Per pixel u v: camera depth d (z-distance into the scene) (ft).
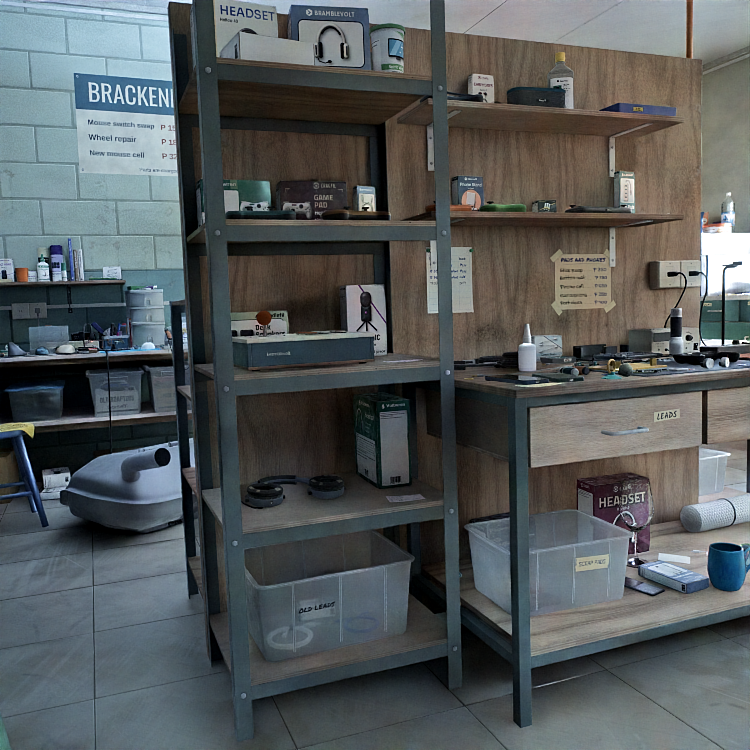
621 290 7.690
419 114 6.347
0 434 10.385
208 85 4.767
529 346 6.044
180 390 7.336
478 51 6.885
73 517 11.202
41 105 13.269
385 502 5.633
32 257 13.409
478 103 6.196
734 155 17.841
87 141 13.568
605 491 6.937
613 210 6.934
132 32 13.721
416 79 5.290
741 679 5.777
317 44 5.822
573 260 7.435
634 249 7.709
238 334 5.931
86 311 13.817
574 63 7.269
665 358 6.926
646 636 5.585
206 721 5.466
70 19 13.328
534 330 7.346
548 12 14.746
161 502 9.404
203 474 6.251
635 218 6.872
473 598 6.176
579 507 7.148
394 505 5.539
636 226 7.629
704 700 5.498
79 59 13.431
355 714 5.485
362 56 5.904
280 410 6.470
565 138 7.300
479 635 5.725
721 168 18.228
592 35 16.123
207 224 4.848
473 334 7.102
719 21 15.580
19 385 12.287
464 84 6.860
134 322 13.621
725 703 5.447
